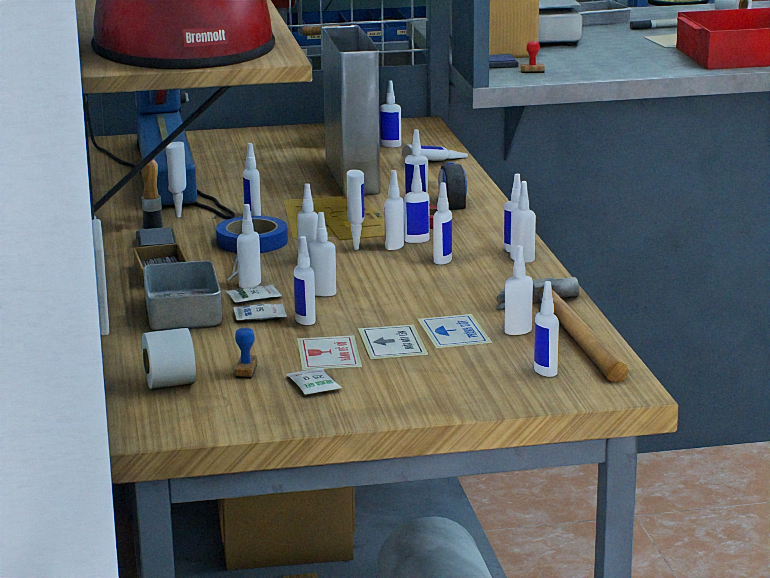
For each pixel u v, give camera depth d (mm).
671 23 3679
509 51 3426
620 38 3590
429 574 2605
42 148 1055
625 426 2121
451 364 2247
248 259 2503
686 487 3634
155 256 2615
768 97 3547
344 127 2881
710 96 3523
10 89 1039
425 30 3684
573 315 2334
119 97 3302
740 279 3683
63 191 1067
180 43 1922
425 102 3416
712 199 3605
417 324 2379
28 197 1064
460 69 3307
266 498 2899
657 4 5567
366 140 2897
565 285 2450
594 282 3622
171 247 2617
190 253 2664
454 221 2795
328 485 2114
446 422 2081
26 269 1080
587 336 2266
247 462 2045
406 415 2101
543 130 3482
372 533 3054
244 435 2054
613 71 3320
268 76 1937
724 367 3751
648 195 3575
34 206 1067
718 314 3702
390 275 2562
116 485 3566
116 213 2854
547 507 3558
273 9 2232
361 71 2854
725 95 3528
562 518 3513
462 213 2833
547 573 3308
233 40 1942
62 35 1034
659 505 3561
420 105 3417
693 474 3690
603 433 2119
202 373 2229
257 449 2041
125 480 2024
